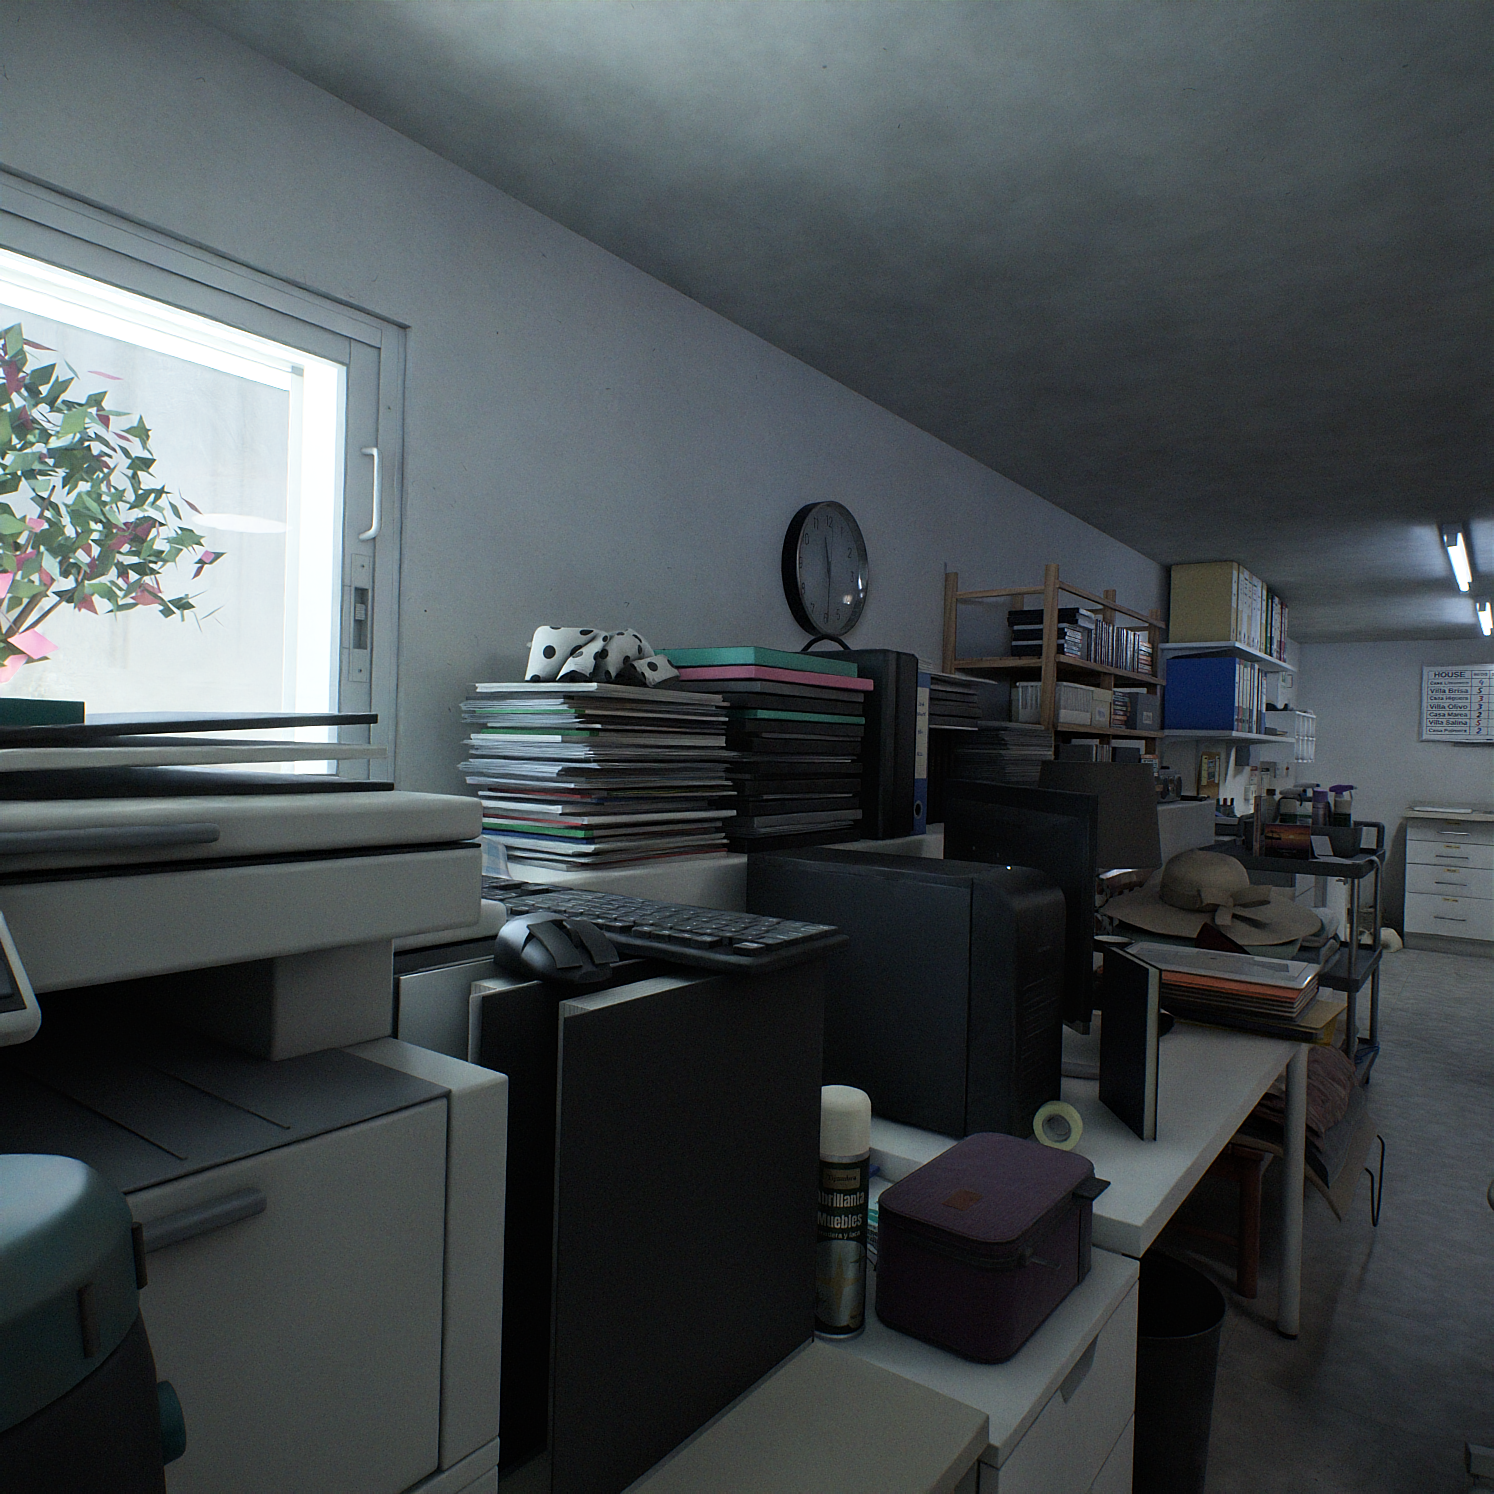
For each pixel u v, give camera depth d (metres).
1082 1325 0.922
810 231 1.690
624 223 1.682
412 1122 0.504
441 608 1.524
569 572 1.728
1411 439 2.691
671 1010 0.678
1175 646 4.502
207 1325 0.426
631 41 1.243
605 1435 0.639
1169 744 4.775
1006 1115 1.224
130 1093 0.502
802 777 1.715
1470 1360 2.098
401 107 1.387
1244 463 2.954
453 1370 0.528
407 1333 0.505
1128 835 2.215
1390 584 4.905
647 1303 0.667
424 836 0.535
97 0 1.138
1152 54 1.239
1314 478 3.091
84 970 0.409
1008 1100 1.223
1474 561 4.289
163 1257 0.412
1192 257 1.742
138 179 1.177
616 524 1.814
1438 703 7.043
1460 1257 2.534
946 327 2.060
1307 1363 2.071
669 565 1.931
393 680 1.476
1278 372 2.250
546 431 1.679
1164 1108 1.406
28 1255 0.196
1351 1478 1.743
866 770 1.893
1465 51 1.219
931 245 1.726
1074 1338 0.901
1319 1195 2.871
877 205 1.603
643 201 1.611
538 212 1.652
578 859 1.316
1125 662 3.116
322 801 0.496
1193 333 2.055
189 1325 0.421
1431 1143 3.287
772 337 2.136
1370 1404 1.945
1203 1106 1.419
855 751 1.834
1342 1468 1.767
